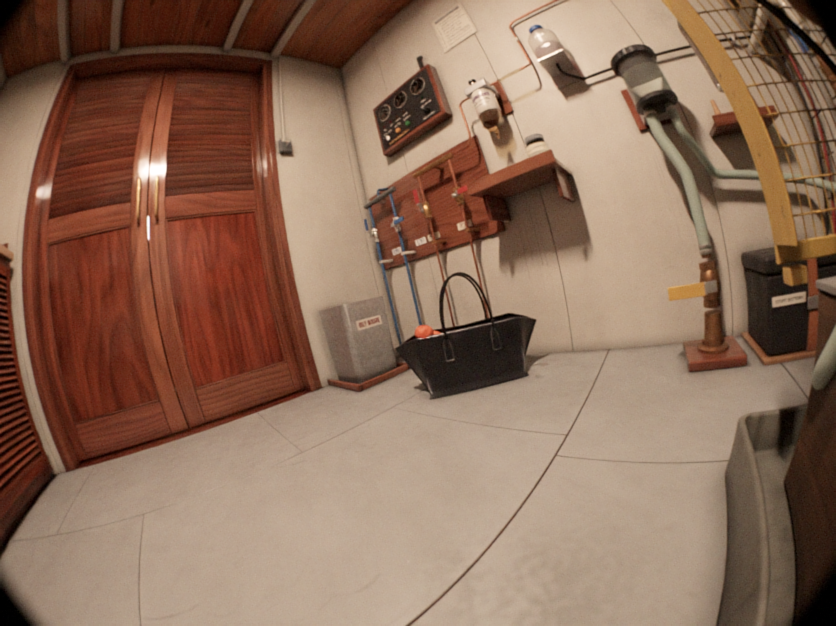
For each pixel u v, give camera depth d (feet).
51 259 1.748
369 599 0.767
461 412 2.529
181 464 2.071
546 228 3.243
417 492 1.515
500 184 2.876
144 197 2.867
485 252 3.932
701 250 1.641
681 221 2.081
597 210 2.747
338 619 0.655
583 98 2.444
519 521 1.078
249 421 3.278
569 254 3.108
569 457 1.435
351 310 3.993
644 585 0.456
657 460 1.057
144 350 2.812
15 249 1.099
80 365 2.048
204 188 3.588
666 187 2.111
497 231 3.680
